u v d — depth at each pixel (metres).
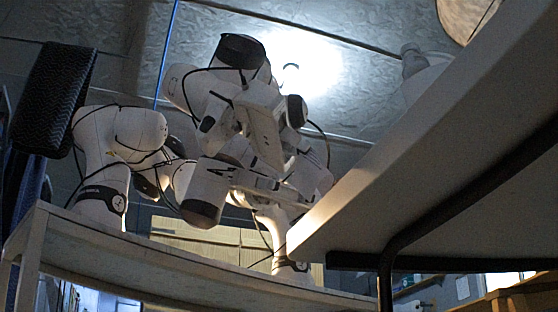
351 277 7.204
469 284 4.411
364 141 4.448
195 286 0.961
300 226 0.677
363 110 4.002
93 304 15.007
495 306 1.426
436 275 4.842
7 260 0.791
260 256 3.399
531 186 0.512
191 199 0.925
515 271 0.829
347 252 0.696
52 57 2.514
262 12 2.987
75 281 0.908
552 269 0.881
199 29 3.115
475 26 0.678
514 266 0.820
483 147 0.424
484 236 0.677
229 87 0.709
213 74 0.797
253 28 3.124
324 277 7.512
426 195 0.521
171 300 1.092
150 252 0.719
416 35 3.150
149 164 1.243
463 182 0.493
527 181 0.498
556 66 0.307
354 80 3.636
